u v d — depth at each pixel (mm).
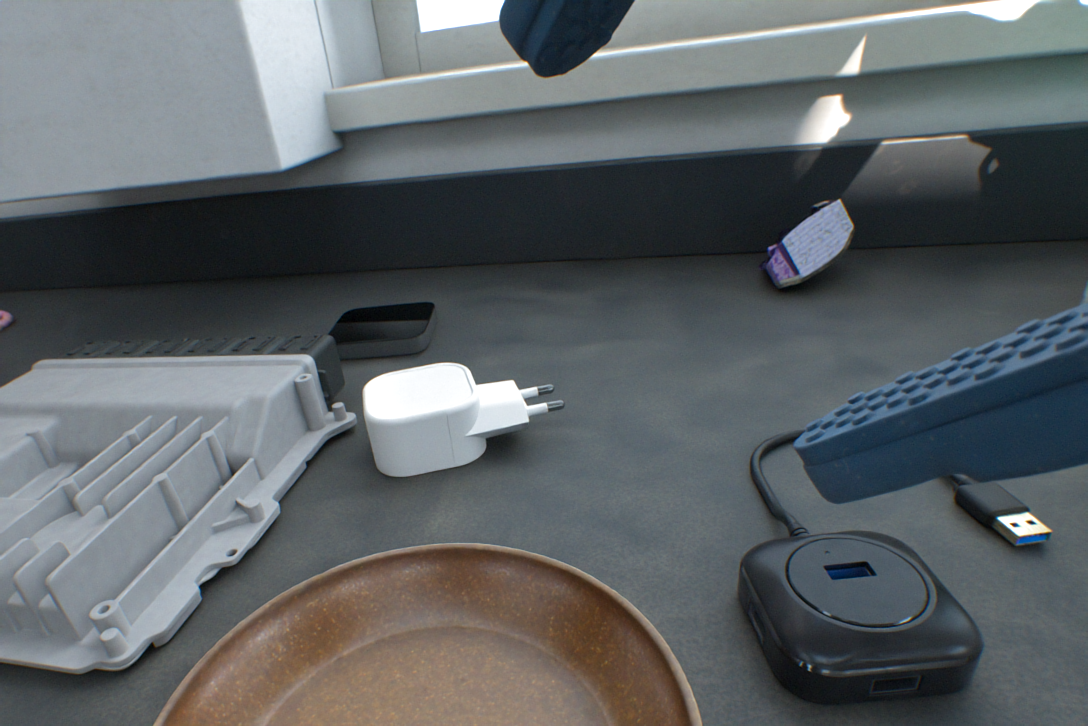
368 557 237
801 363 375
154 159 534
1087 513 245
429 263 628
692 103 522
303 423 358
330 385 388
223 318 580
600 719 194
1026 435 72
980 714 184
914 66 457
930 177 489
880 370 357
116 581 259
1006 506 242
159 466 301
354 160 615
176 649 246
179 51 484
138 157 537
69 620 239
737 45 477
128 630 244
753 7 575
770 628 201
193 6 465
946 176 486
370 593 236
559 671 211
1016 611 212
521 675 211
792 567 211
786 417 328
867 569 229
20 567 253
